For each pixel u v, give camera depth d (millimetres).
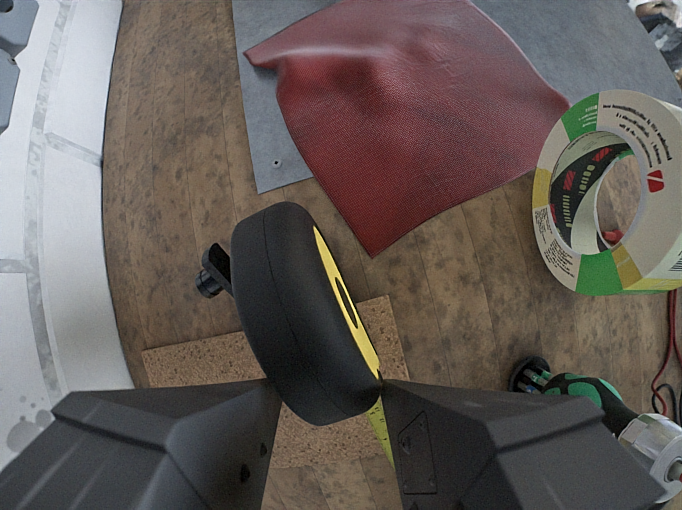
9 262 112
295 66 178
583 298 171
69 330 147
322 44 195
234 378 181
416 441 62
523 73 183
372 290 183
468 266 180
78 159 179
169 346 186
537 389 147
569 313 171
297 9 203
